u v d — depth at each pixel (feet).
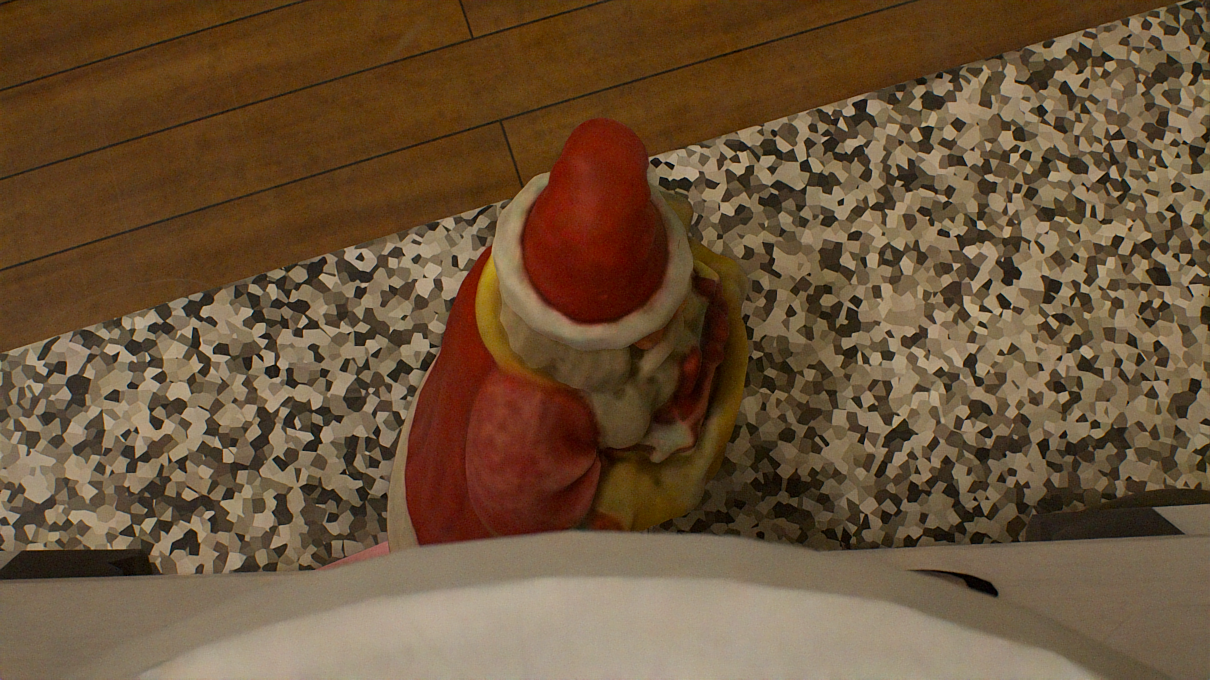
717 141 1.295
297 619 0.184
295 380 1.244
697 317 0.872
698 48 4.530
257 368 1.244
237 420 1.236
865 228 1.286
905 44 4.561
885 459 1.254
